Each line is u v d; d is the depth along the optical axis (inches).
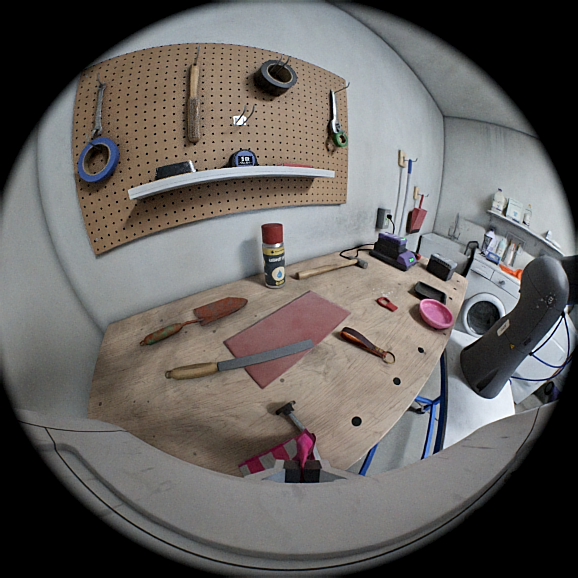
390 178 29.50
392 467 19.76
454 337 17.26
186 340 14.38
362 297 19.24
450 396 10.72
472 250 46.17
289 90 11.82
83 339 10.65
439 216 56.36
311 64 9.68
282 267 20.13
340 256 29.44
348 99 15.64
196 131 10.20
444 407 10.44
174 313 17.64
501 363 7.40
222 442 7.32
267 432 8.10
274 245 18.20
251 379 11.41
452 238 52.41
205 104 9.58
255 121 13.07
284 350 12.94
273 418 8.92
